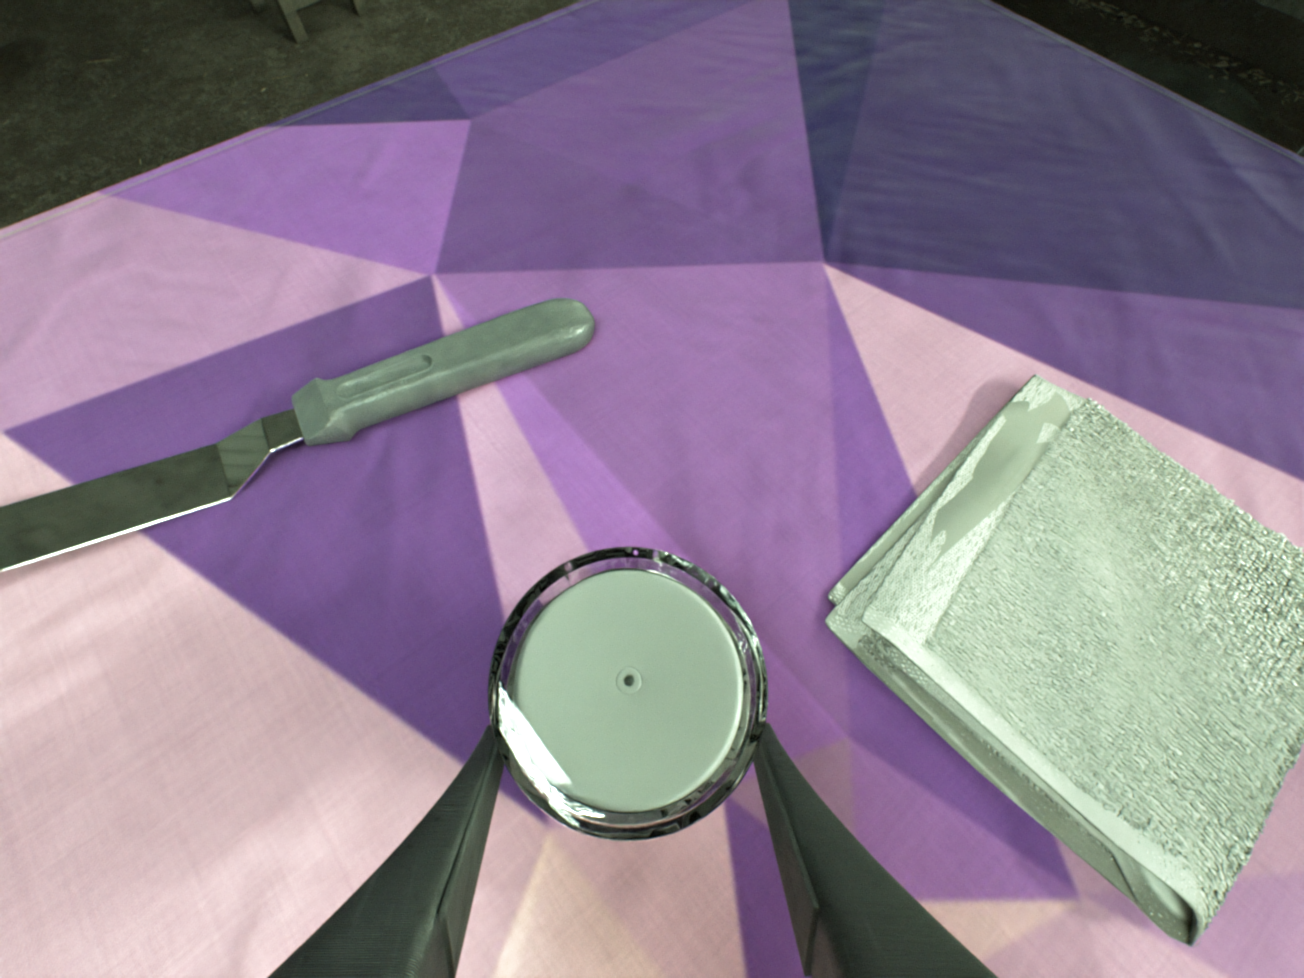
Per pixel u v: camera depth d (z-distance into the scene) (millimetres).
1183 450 252
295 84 1873
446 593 219
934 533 223
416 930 92
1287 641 203
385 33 2012
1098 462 233
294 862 180
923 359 272
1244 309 289
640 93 362
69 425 249
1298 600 208
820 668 209
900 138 345
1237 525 222
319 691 203
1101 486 228
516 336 253
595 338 274
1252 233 313
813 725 200
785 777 125
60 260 292
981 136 347
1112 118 357
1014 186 328
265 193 316
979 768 192
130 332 272
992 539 219
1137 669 194
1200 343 279
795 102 360
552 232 306
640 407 257
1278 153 344
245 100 1832
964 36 396
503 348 249
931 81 372
